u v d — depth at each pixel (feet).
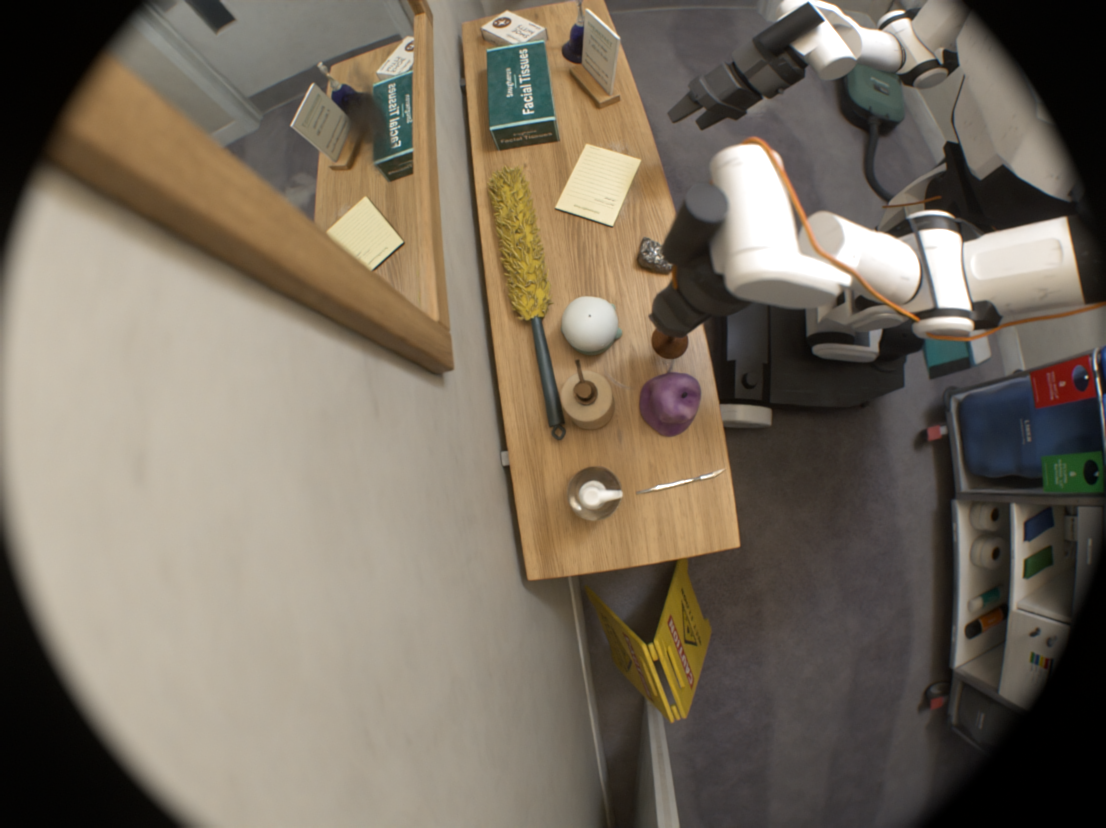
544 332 2.634
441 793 1.087
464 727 1.403
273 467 0.826
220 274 0.727
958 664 3.700
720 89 1.931
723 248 1.250
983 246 1.191
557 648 3.392
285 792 0.555
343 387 1.157
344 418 1.139
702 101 1.982
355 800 0.725
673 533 2.506
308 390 0.995
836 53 1.495
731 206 1.205
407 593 1.282
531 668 2.495
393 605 1.183
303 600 0.820
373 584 1.110
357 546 1.080
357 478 1.151
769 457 4.983
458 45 3.254
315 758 0.674
